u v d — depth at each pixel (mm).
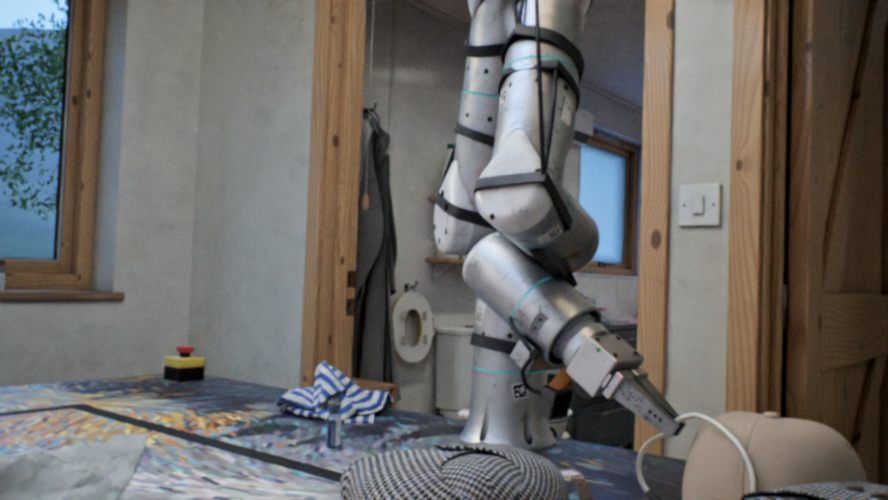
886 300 2142
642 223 1612
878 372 2073
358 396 1448
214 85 2628
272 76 2433
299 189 2324
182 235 2630
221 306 2538
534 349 976
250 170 2479
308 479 977
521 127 967
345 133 2274
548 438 1217
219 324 2540
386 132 3446
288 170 2361
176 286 2613
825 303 1638
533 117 968
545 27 1009
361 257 3163
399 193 3518
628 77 4721
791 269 1555
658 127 1600
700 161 1557
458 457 693
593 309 986
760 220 1469
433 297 3718
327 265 2254
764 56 1485
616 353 939
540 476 684
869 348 1974
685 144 1579
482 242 1069
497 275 1036
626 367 948
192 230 2661
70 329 2328
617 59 4354
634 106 5439
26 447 1095
